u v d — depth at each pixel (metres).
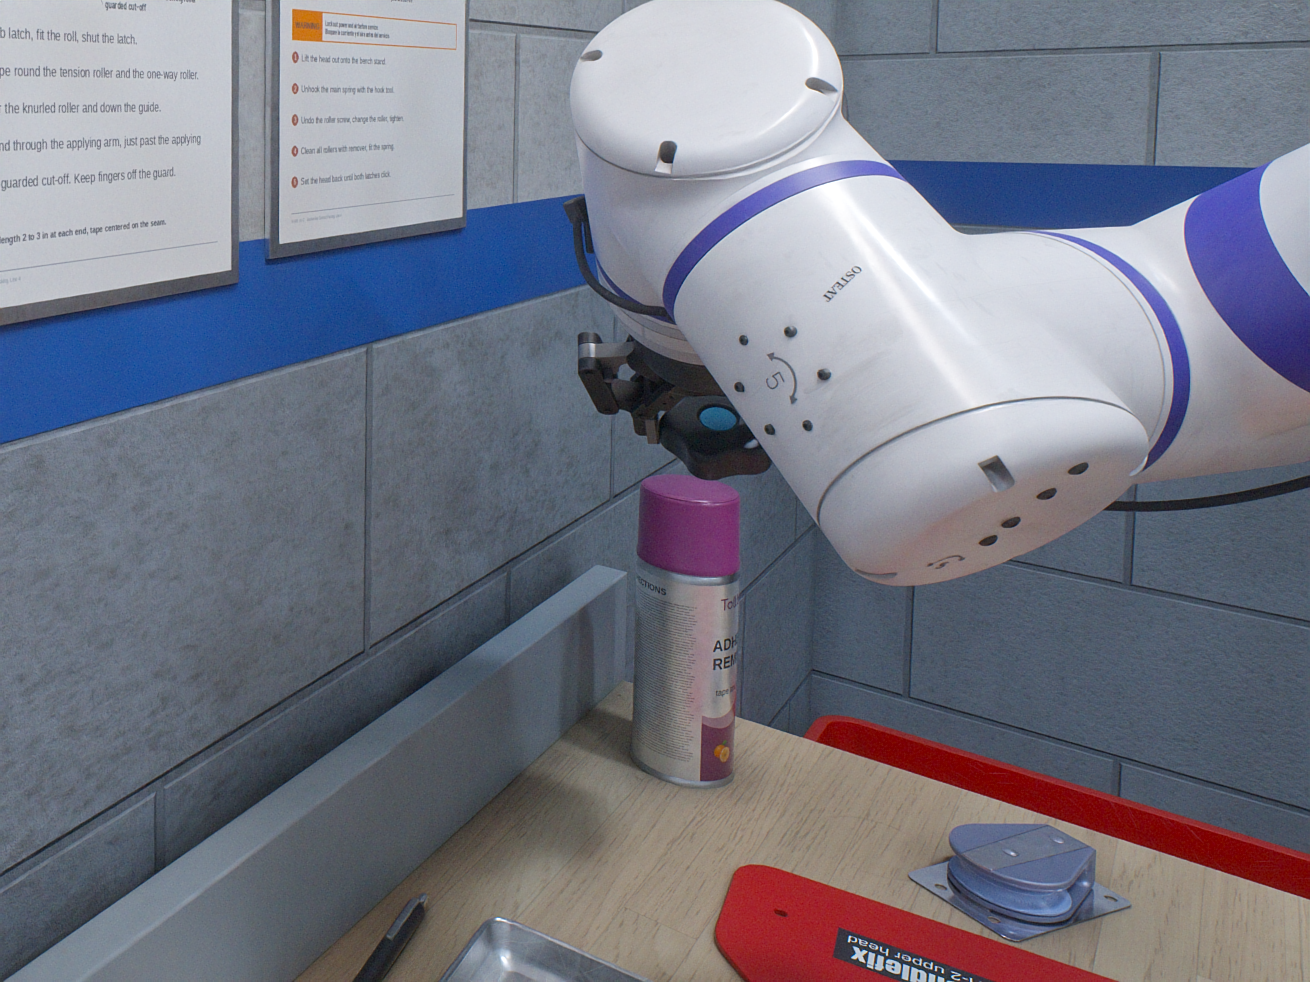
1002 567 1.442
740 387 0.450
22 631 0.547
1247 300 0.409
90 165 0.559
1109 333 0.413
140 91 0.581
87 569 0.576
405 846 0.721
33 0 0.528
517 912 0.693
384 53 0.741
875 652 1.540
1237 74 1.276
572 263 0.970
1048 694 1.418
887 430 0.395
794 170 0.453
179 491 0.624
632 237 0.506
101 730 0.588
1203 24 1.292
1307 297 0.394
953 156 1.454
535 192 0.916
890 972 0.637
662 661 0.824
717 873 0.727
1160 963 0.648
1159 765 1.352
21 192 0.528
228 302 0.646
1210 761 1.321
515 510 0.915
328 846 0.658
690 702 0.815
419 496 0.807
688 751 0.817
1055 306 0.413
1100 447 0.373
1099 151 1.358
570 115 0.956
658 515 0.822
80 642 0.575
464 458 0.851
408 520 0.798
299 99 0.678
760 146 0.458
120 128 0.572
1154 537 1.344
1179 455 0.432
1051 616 1.412
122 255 0.577
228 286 0.645
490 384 0.876
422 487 0.809
